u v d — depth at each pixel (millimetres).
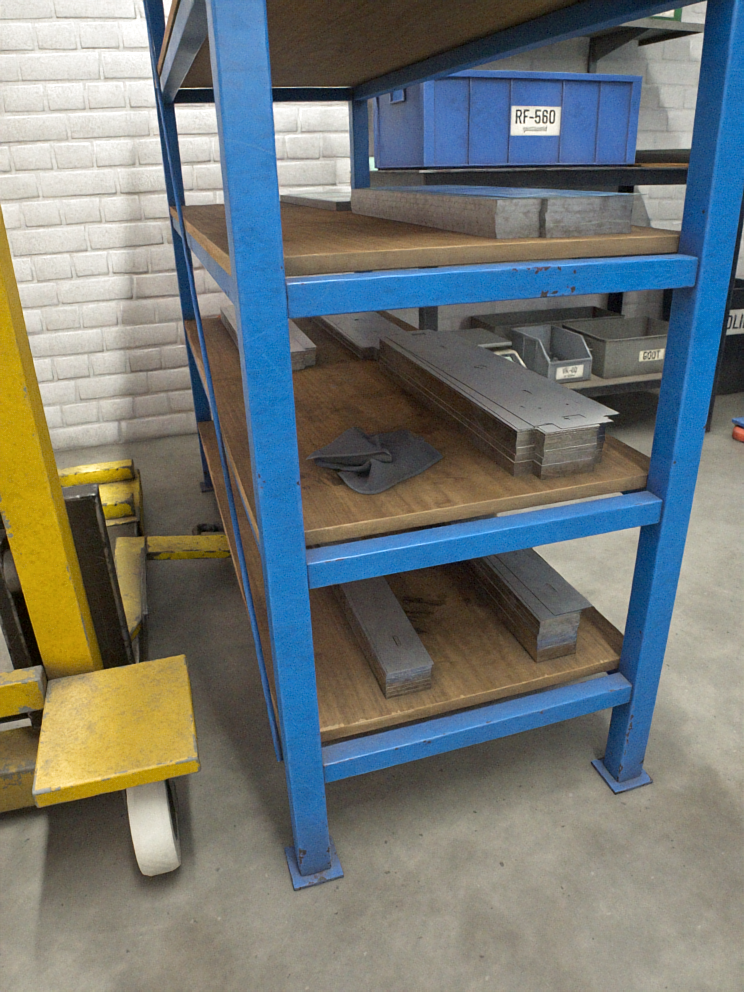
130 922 830
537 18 907
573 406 887
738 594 1436
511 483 824
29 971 774
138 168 2038
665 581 862
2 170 1932
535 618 933
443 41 1083
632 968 765
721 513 1767
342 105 2135
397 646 927
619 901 840
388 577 1156
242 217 555
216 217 1175
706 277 707
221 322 1732
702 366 750
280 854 916
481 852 911
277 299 589
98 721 844
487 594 1071
